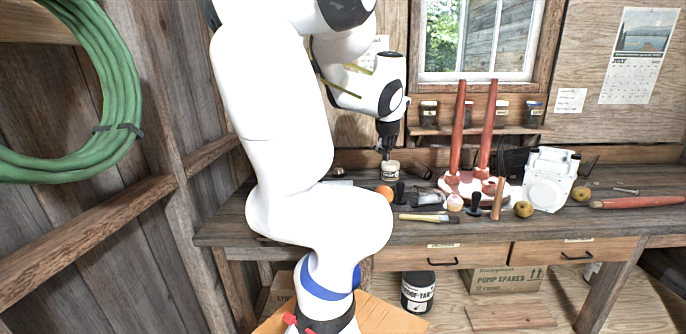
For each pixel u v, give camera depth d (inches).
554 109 50.49
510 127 49.85
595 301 42.76
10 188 18.41
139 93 19.92
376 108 24.72
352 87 25.07
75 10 15.69
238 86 9.77
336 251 15.86
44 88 20.73
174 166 32.39
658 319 48.12
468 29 166.30
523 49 110.14
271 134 11.01
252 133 11.05
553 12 44.29
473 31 158.87
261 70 9.50
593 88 48.77
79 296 23.20
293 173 12.56
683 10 43.08
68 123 22.71
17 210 18.81
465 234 33.77
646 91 48.75
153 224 32.95
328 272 16.84
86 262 24.05
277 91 10.06
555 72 47.78
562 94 49.32
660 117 50.73
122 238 28.23
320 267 16.98
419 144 53.49
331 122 52.07
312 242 16.21
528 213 35.39
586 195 38.73
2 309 15.34
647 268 61.73
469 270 56.38
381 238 15.57
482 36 147.73
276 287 47.15
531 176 37.74
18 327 18.48
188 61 40.50
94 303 24.60
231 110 10.70
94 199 25.12
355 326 20.76
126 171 29.03
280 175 12.58
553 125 51.77
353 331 20.40
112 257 26.87
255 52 9.18
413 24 45.49
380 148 32.06
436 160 54.71
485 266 37.06
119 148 18.18
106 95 19.29
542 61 47.96
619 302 52.39
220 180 50.32
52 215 21.26
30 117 19.75
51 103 21.28
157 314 32.79
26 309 19.06
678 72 47.23
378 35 45.84
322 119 12.40
